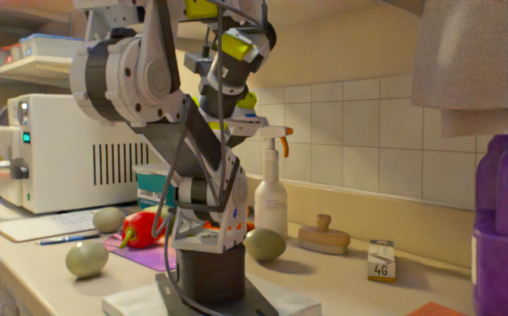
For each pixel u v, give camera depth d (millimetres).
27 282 809
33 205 1340
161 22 477
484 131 570
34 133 1323
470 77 528
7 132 1476
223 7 556
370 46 1025
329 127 1115
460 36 530
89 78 462
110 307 660
